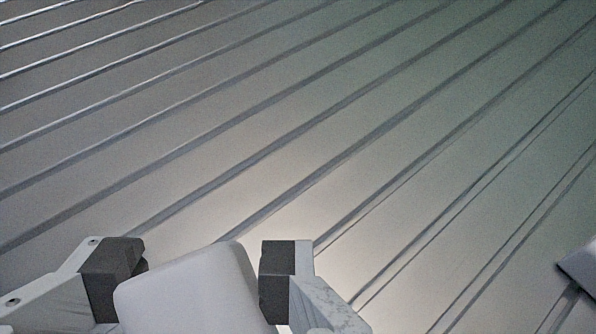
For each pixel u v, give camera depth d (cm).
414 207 32.6
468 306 27.8
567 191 34.4
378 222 31.5
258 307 9.3
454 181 34.5
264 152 36.2
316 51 45.1
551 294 28.5
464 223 31.8
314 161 35.1
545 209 34.5
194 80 41.1
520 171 35.5
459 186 34.1
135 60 42.6
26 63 41.5
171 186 32.7
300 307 8.8
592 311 27.9
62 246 29.0
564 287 28.9
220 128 37.6
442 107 40.3
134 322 8.0
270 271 9.1
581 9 53.8
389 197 33.1
